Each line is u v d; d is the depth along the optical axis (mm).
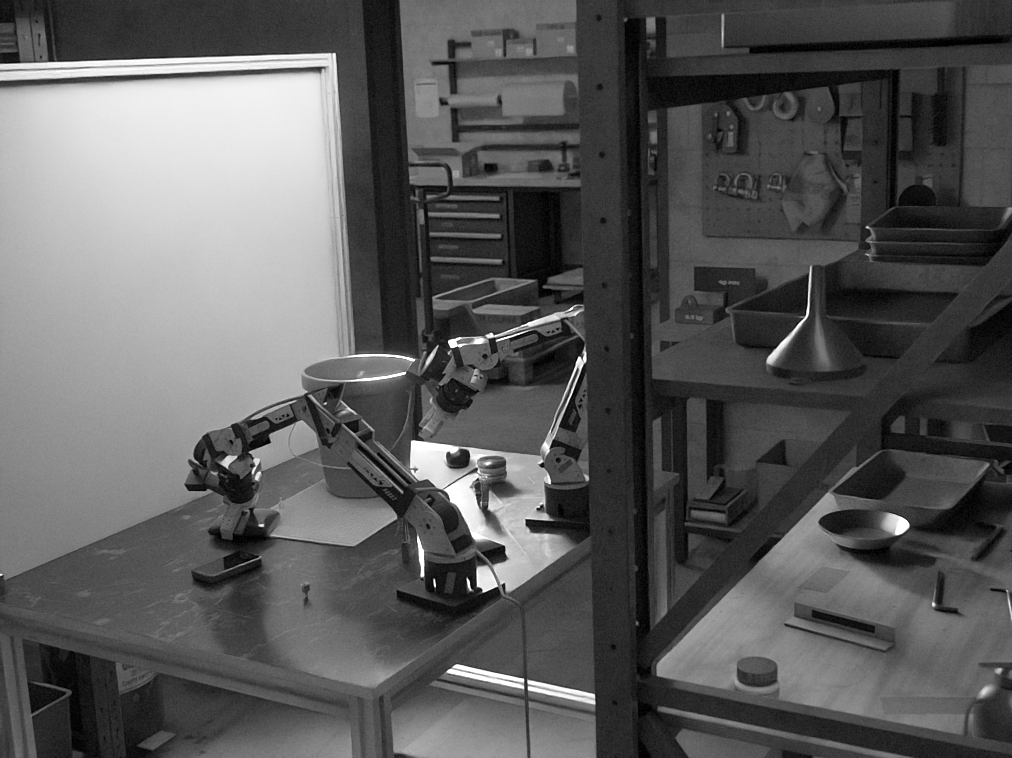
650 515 1717
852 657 1920
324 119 3391
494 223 9924
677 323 4660
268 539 2821
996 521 2433
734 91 1892
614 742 1734
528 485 3104
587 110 1565
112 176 2810
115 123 2805
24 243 2630
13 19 2955
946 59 1445
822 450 1547
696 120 4854
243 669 2265
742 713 1668
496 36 10121
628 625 1687
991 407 1501
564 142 10124
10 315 2614
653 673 1766
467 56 10569
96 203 2778
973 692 1803
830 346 1656
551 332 2757
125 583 2611
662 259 5027
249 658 2258
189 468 3076
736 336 1850
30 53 2995
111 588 2589
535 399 7217
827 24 1701
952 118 4418
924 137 4473
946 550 2306
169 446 3015
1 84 2555
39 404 2692
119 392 2874
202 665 2326
